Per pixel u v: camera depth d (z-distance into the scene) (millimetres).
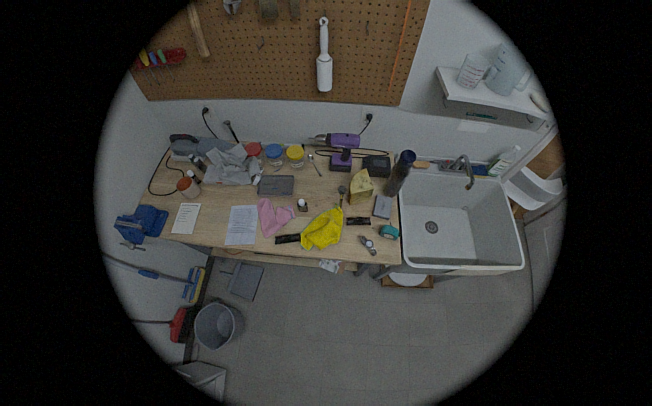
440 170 1037
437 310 1469
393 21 540
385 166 951
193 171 995
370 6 512
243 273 1600
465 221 1248
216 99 864
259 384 1229
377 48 616
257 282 1571
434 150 1031
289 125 974
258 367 1285
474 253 1149
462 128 881
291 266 1636
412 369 1278
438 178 1054
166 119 981
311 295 1532
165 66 695
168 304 1124
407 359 1312
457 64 642
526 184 1207
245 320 1436
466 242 1182
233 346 1345
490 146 955
